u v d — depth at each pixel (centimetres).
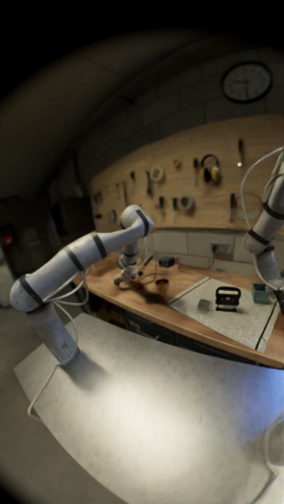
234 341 53.4
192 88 51.3
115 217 142.5
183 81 49.4
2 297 230.1
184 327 62.4
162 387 35.7
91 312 206.1
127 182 117.0
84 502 32.4
